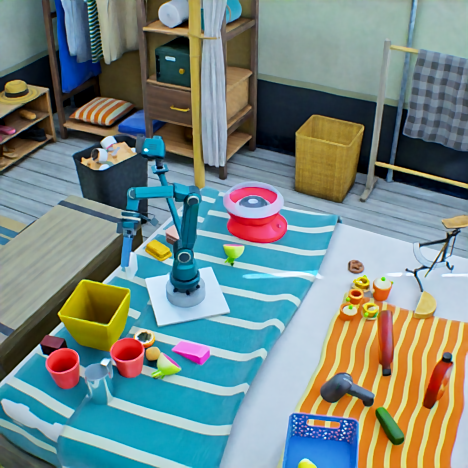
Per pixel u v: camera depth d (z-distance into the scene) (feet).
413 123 11.515
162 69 12.438
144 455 5.488
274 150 14.396
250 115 13.651
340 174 12.115
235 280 7.649
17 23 13.897
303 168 12.454
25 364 6.429
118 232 6.472
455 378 6.282
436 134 11.483
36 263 8.472
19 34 14.061
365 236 8.457
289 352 6.655
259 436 5.727
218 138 9.148
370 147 13.252
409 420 5.844
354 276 7.740
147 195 6.356
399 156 13.027
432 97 11.051
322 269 7.857
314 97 13.211
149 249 8.061
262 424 5.847
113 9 12.465
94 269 8.706
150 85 12.729
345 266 7.908
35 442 5.872
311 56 12.717
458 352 6.599
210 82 8.648
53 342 6.487
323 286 7.579
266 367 6.474
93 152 10.826
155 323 6.996
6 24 13.567
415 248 7.299
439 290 7.496
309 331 6.923
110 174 10.558
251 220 8.063
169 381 6.279
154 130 14.206
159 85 13.198
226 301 7.324
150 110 13.091
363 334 6.866
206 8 8.015
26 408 5.934
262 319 7.028
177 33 11.793
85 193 11.071
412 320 7.045
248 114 13.533
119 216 9.466
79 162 10.607
